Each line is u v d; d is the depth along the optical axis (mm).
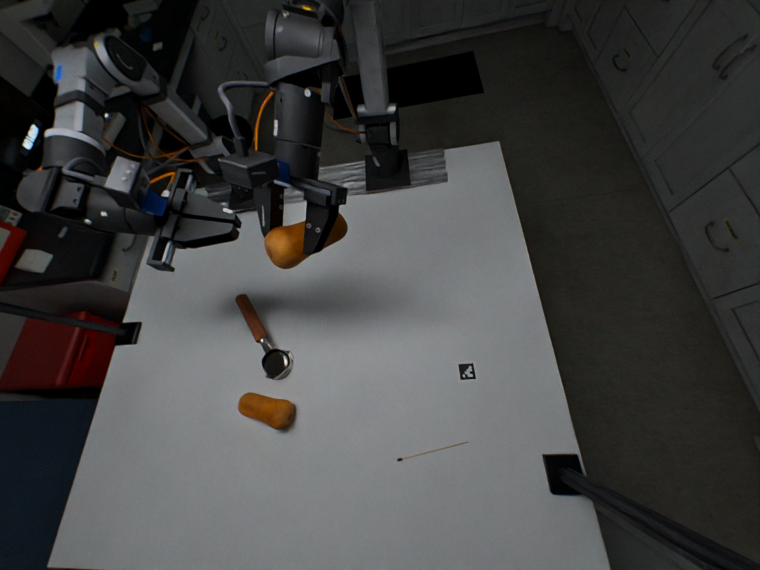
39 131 1198
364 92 585
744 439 1129
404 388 594
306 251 370
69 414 1217
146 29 1519
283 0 1958
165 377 691
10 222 1120
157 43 1489
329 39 278
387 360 621
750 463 1101
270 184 362
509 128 1884
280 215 397
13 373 1103
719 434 1147
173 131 1894
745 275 1089
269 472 577
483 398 564
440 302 649
